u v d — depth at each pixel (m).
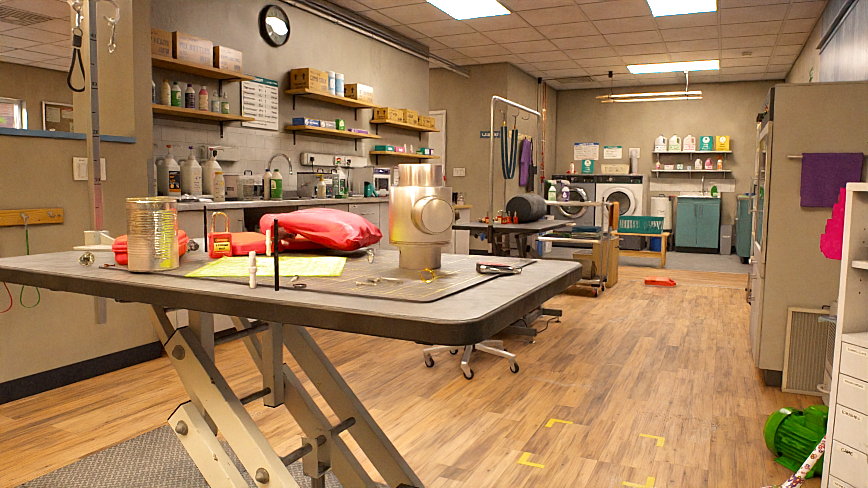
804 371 2.951
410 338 0.633
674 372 3.305
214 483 0.977
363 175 5.797
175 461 2.162
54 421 2.517
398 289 0.771
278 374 1.192
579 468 2.171
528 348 3.788
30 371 2.814
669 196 9.500
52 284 0.902
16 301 2.742
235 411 0.947
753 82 9.208
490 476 2.109
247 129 4.645
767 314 3.040
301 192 4.991
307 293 0.754
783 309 3.006
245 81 4.590
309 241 1.182
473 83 8.432
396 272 0.919
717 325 4.436
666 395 2.938
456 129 8.602
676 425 2.564
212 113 4.041
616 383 3.119
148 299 0.807
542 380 3.165
